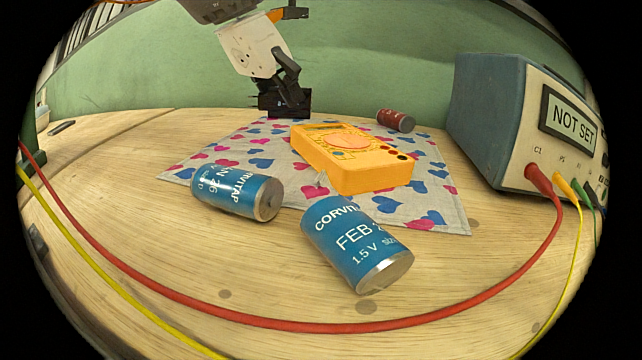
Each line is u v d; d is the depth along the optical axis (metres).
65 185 0.180
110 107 0.564
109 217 0.151
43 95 0.601
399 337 0.088
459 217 0.176
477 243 0.148
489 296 0.093
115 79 0.508
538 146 0.156
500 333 0.070
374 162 0.204
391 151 0.230
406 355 0.076
